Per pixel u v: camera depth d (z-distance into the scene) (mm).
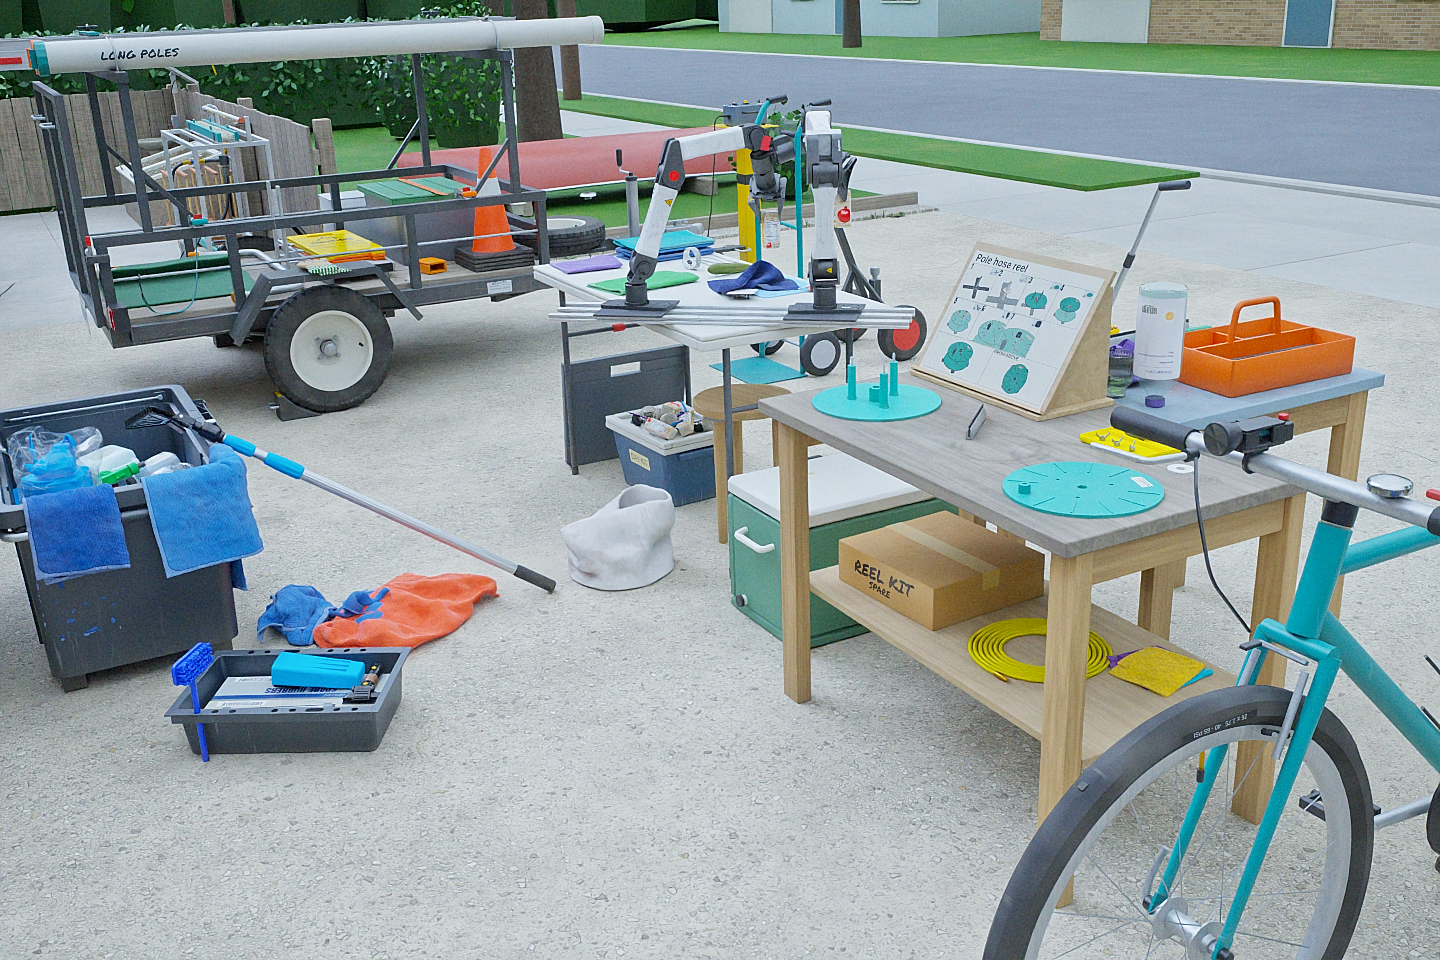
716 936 2510
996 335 3069
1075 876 2639
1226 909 2532
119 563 3310
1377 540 1710
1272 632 1714
